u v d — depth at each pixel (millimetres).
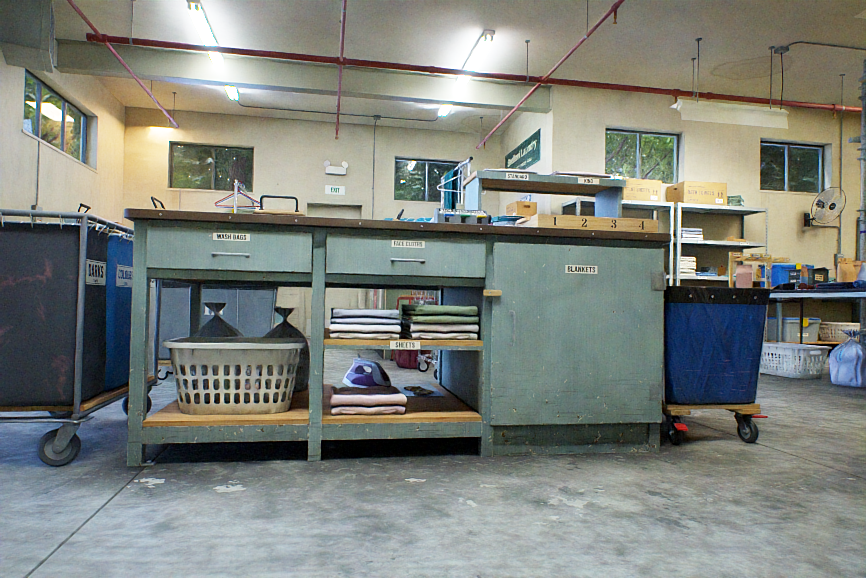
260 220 1971
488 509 1593
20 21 4520
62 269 1888
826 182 7874
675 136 7533
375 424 2068
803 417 3072
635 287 2232
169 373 4263
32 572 1184
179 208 8364
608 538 1411
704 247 7423
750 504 1680
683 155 7431
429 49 6207
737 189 7540
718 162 7495
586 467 2029
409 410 2229
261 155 8601
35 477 1787
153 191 8326
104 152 7556
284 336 2597
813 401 3625
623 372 2220
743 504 1679
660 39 5861
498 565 1252
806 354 4801
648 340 2240
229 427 1979
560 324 2176
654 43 5953
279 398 2107
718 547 1372
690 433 2619
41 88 6131
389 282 2083
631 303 2229
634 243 2256
